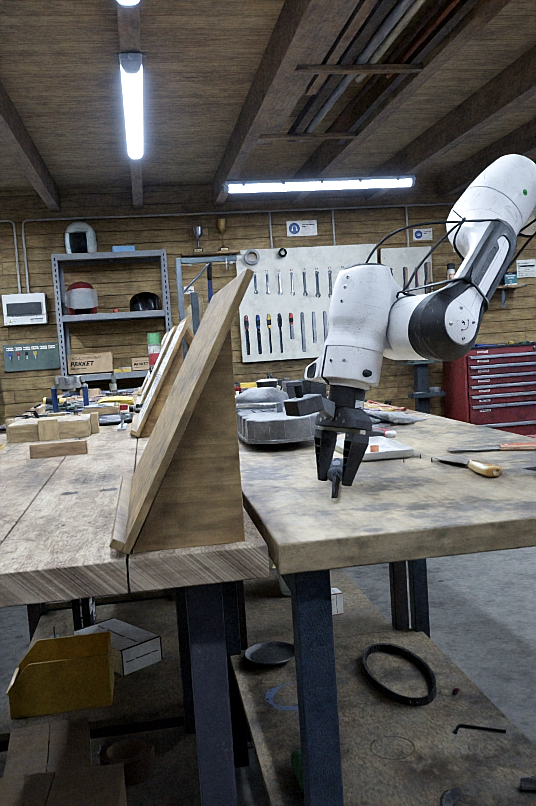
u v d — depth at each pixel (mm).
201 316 3207
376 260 6112
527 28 3228
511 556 3712
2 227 5694
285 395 1817
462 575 3474
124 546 811
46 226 5743
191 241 5919
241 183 5018
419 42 2913
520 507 927
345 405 1114
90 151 4731
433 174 6103
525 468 1123
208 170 5450
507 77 3691
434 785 1369
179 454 834
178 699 1839
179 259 4299
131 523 842
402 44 2933
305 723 873
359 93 3502
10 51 3114
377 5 2585
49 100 3740
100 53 3194
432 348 1081
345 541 844
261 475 1267
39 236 5739
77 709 1817
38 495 1218
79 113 3971
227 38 3124
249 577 831
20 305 5671
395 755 1474
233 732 2011
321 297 6061
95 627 2171
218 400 837
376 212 6134
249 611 2409
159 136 4497
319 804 881
